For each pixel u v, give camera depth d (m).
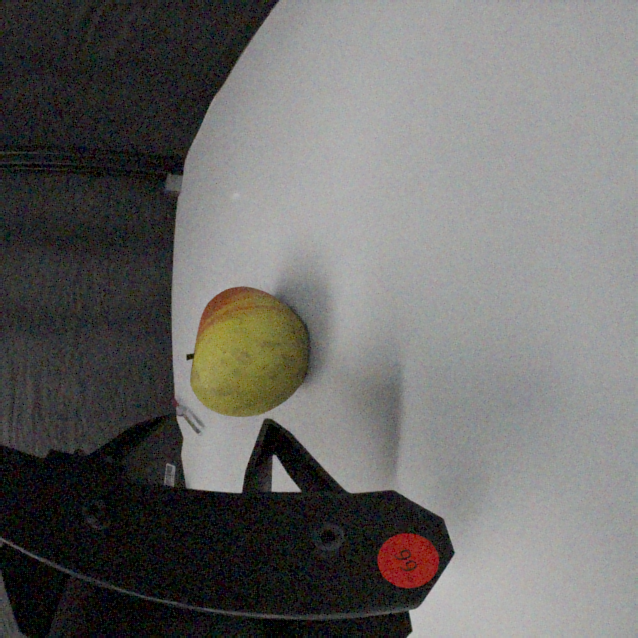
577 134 0.061
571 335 0.069
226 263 0.305
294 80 0.199
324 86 0.166
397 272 0.125
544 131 0.069
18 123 0.320
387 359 0.130
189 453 0.519
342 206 0.154
